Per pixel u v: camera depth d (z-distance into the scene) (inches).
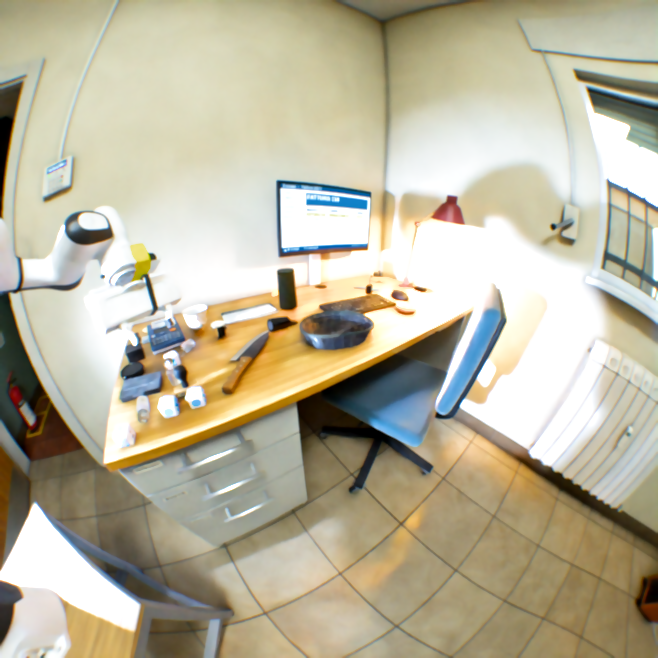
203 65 16.84
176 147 22.91
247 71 21.45
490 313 17.03
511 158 24.99
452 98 27.03
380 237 54.93
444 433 46.03
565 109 10.54
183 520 16.84
